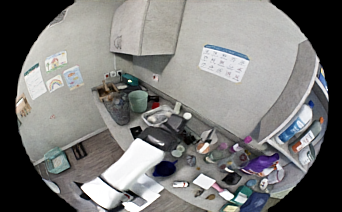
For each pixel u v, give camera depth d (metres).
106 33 0.654
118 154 1.209
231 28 0.333
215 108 0.707
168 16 0.401
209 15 0.346
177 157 0.544
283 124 0.200
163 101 1.008
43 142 0.437
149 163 0.145
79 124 1.052
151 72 1.026
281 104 0.274
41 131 0.426
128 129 0.670
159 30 0.463
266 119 0.379
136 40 0.456
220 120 0.718
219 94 0.634
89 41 0.582
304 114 0.119
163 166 0.478
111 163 1.048
